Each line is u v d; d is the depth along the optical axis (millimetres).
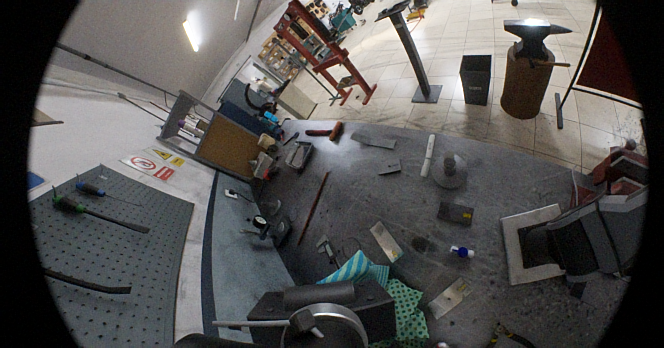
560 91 474
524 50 418
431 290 249
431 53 1635
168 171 574
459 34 1397
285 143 1036
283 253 606
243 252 501
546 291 97
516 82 585
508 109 801
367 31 3549
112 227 154
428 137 397
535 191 175
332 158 640
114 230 155
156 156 580
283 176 873
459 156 321
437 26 1750
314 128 858
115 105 521
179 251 288
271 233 729
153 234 256
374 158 499
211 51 2739
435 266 267
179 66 1816
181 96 737
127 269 131
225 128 1053
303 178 724
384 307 97
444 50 1497
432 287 250
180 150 843
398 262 323
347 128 657
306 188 676
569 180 122
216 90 4764
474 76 820
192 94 3396
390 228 374
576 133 377
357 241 418
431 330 205
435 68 1507
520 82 555
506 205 213
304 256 523
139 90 1088
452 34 1483
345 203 503
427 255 289
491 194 243
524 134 703
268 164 1076
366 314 94
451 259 252
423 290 259
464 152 314
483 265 204
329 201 554
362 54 2958
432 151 375
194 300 217
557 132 500
